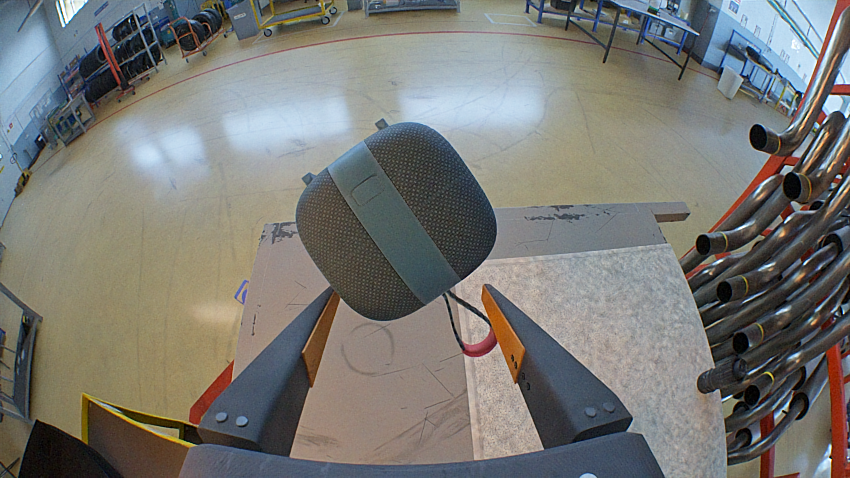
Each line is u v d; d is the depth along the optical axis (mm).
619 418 75
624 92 2663
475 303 358
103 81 3644
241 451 59
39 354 982
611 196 1797
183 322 1359
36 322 1088
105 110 3745
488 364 315
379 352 331
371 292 156
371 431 280
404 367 321
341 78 2776
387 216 150
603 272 374
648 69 3177
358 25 3863
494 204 1769
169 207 1871
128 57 3624
